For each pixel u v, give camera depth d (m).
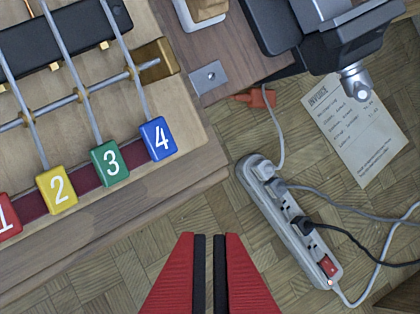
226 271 0.118
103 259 1.189
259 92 1.328
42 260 0.471
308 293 1.338
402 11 0.542
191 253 0.122
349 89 0.566
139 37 0.500
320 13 0.551
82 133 0.473
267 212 1.301
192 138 0.505
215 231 1.279
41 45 0.432
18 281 0.463
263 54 0.585
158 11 0.531
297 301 1.326
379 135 1.456
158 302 0.107
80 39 0.443
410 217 1.459
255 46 0.584
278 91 1.374
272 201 1.293
